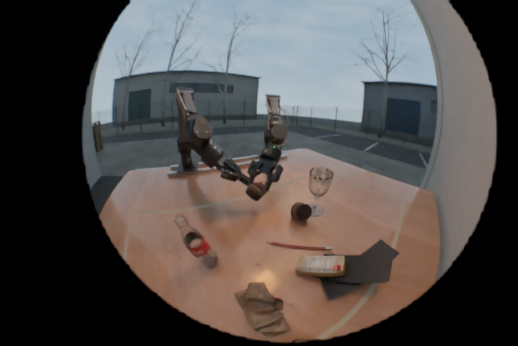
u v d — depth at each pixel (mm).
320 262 156
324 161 888
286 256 209
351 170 735
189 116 311
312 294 98
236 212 346
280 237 272
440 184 301
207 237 214
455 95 209
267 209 387
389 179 577
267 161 434
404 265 87
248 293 81
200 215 284
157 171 419
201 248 121
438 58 330
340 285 100
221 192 436
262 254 208
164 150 2402
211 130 296
